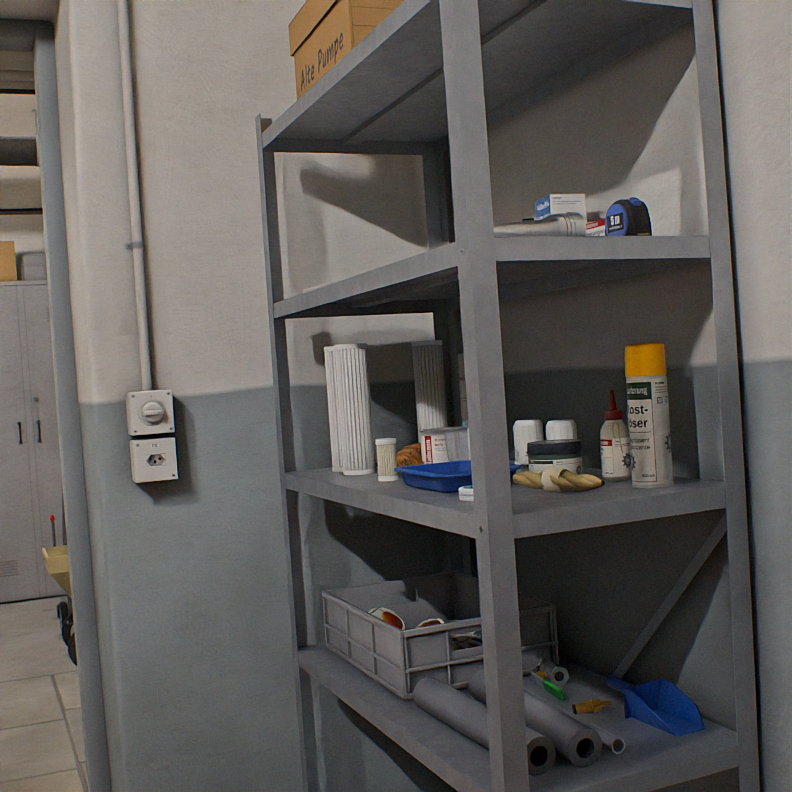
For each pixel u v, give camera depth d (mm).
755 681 1405
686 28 1438
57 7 2178
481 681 1610
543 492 1439
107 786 2316
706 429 1469
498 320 1235
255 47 2149
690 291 1478
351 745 2219
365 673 1851
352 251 2229
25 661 4482
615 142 1619
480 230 1226
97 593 2227
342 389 1898
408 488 1609
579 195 1629
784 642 1348
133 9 2051
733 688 1448
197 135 2098
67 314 2292
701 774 1353
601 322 1695
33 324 5875
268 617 2151
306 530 2186
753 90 1326
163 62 2074
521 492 1456
